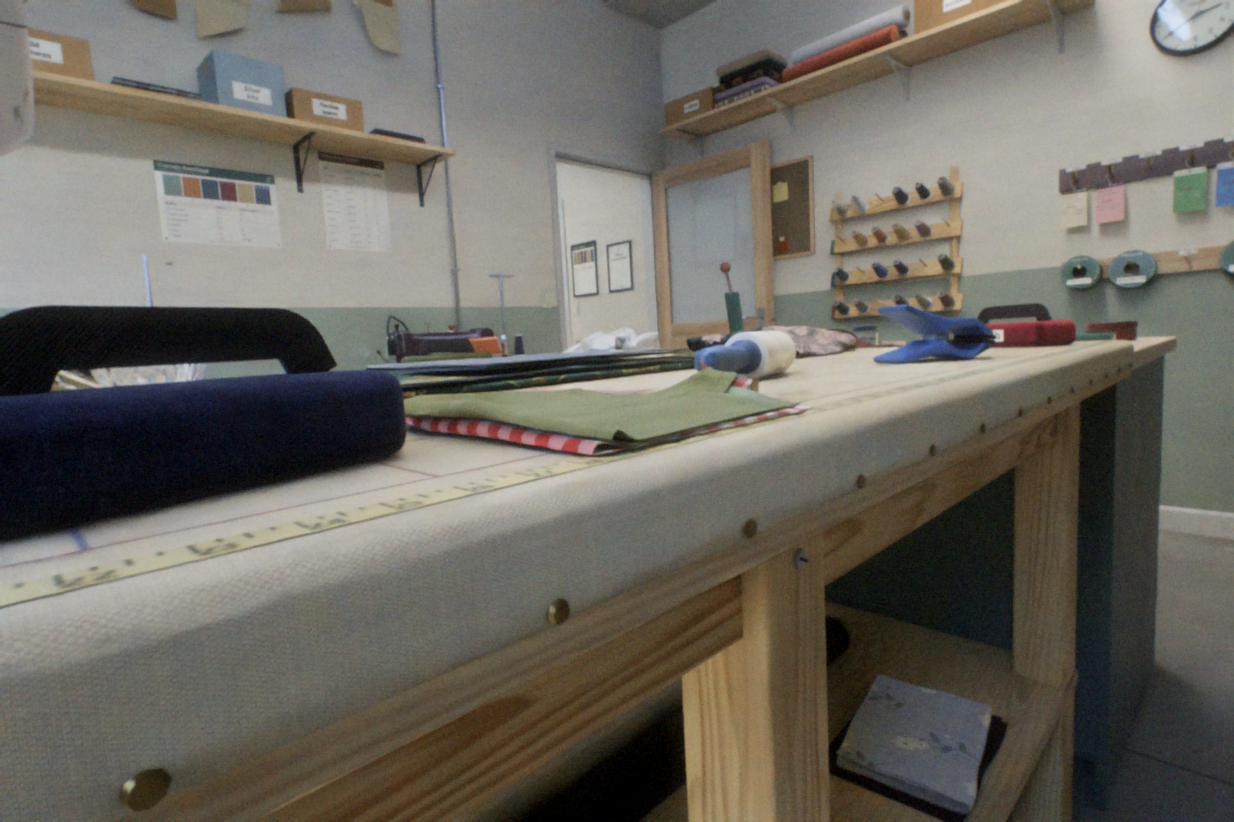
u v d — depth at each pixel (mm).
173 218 2444
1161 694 1547
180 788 138
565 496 213
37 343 209
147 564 150
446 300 3268
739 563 286
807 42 3587
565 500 212
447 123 3236
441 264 3241
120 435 196
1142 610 1470
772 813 434
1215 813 1174
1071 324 993
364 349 2981
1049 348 935
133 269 2366
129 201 2351
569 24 3764
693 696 472
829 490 336
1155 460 1542
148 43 2373
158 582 141
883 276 3365
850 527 540
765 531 300
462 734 281
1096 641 1170
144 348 234
